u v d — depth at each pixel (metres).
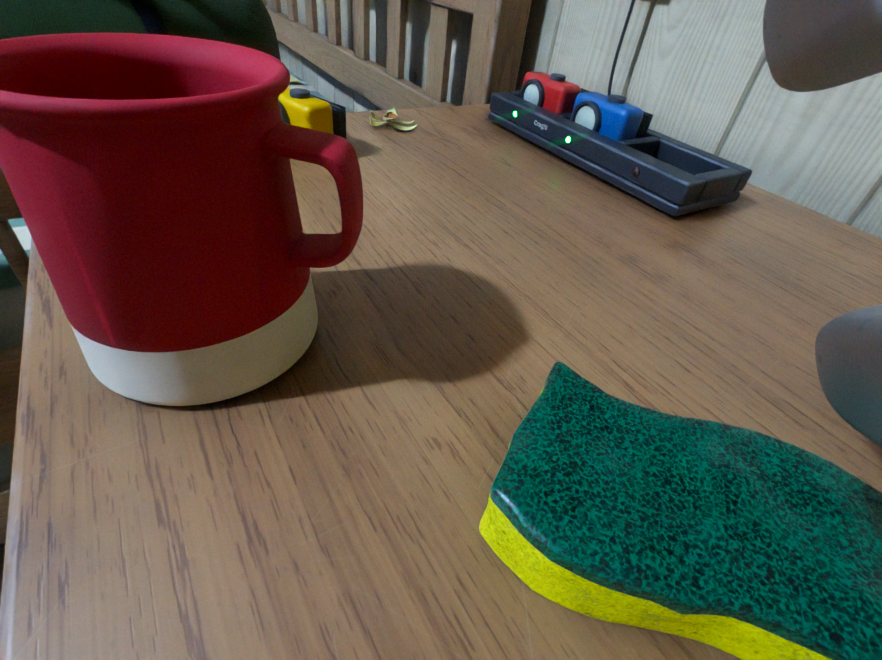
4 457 0.716
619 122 0.380
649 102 0.509
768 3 0.073
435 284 0.245
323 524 0.140
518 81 0.669
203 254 0.135
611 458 0.139
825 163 0.392
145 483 0.144
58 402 0.164
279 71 0.139
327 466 0.155
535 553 0.120
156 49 0.160
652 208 0.354
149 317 0.140
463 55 0.757
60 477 0.143
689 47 0.459
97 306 0.138
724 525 0.125
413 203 0.317
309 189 0.317
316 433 0.165
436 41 0.716
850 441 0.188
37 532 0.130
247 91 0.121
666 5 0.466
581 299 0.248
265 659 0.113
